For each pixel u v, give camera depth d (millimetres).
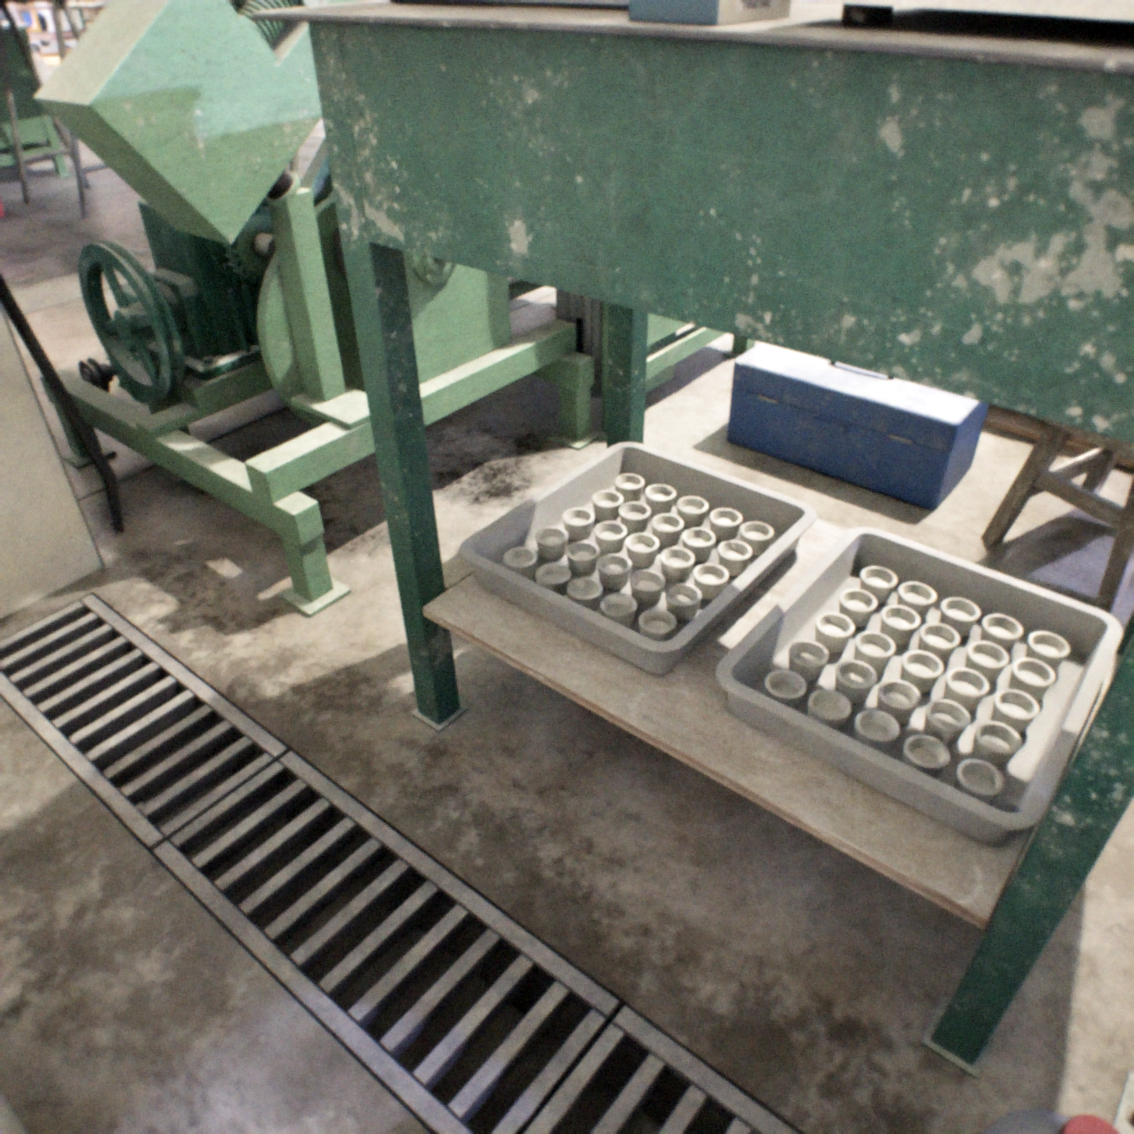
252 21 1069
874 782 767
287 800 1028
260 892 928
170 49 976
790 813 759
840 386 1513
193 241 1354
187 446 1378
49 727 1126
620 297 611
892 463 1503
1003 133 415
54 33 8230
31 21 11301
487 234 661
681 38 464
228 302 1440
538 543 1045
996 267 446
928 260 467
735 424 1675
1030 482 1337
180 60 989
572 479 1117
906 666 858
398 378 841
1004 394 475
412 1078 772
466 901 917
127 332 1388
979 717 837
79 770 1066
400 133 668
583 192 588
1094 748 541
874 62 436
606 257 602
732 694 808
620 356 1154
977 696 824
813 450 1592
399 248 732
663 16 481
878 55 433
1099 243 411
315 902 919
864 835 735
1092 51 373
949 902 688
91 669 1235
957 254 456
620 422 1211
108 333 1467
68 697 1173
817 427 1564
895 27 460
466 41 588
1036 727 825
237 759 1092
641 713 855
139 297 1307
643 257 582
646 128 535
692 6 468
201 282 1391
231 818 1028
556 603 916
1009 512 1377
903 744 812
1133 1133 710
